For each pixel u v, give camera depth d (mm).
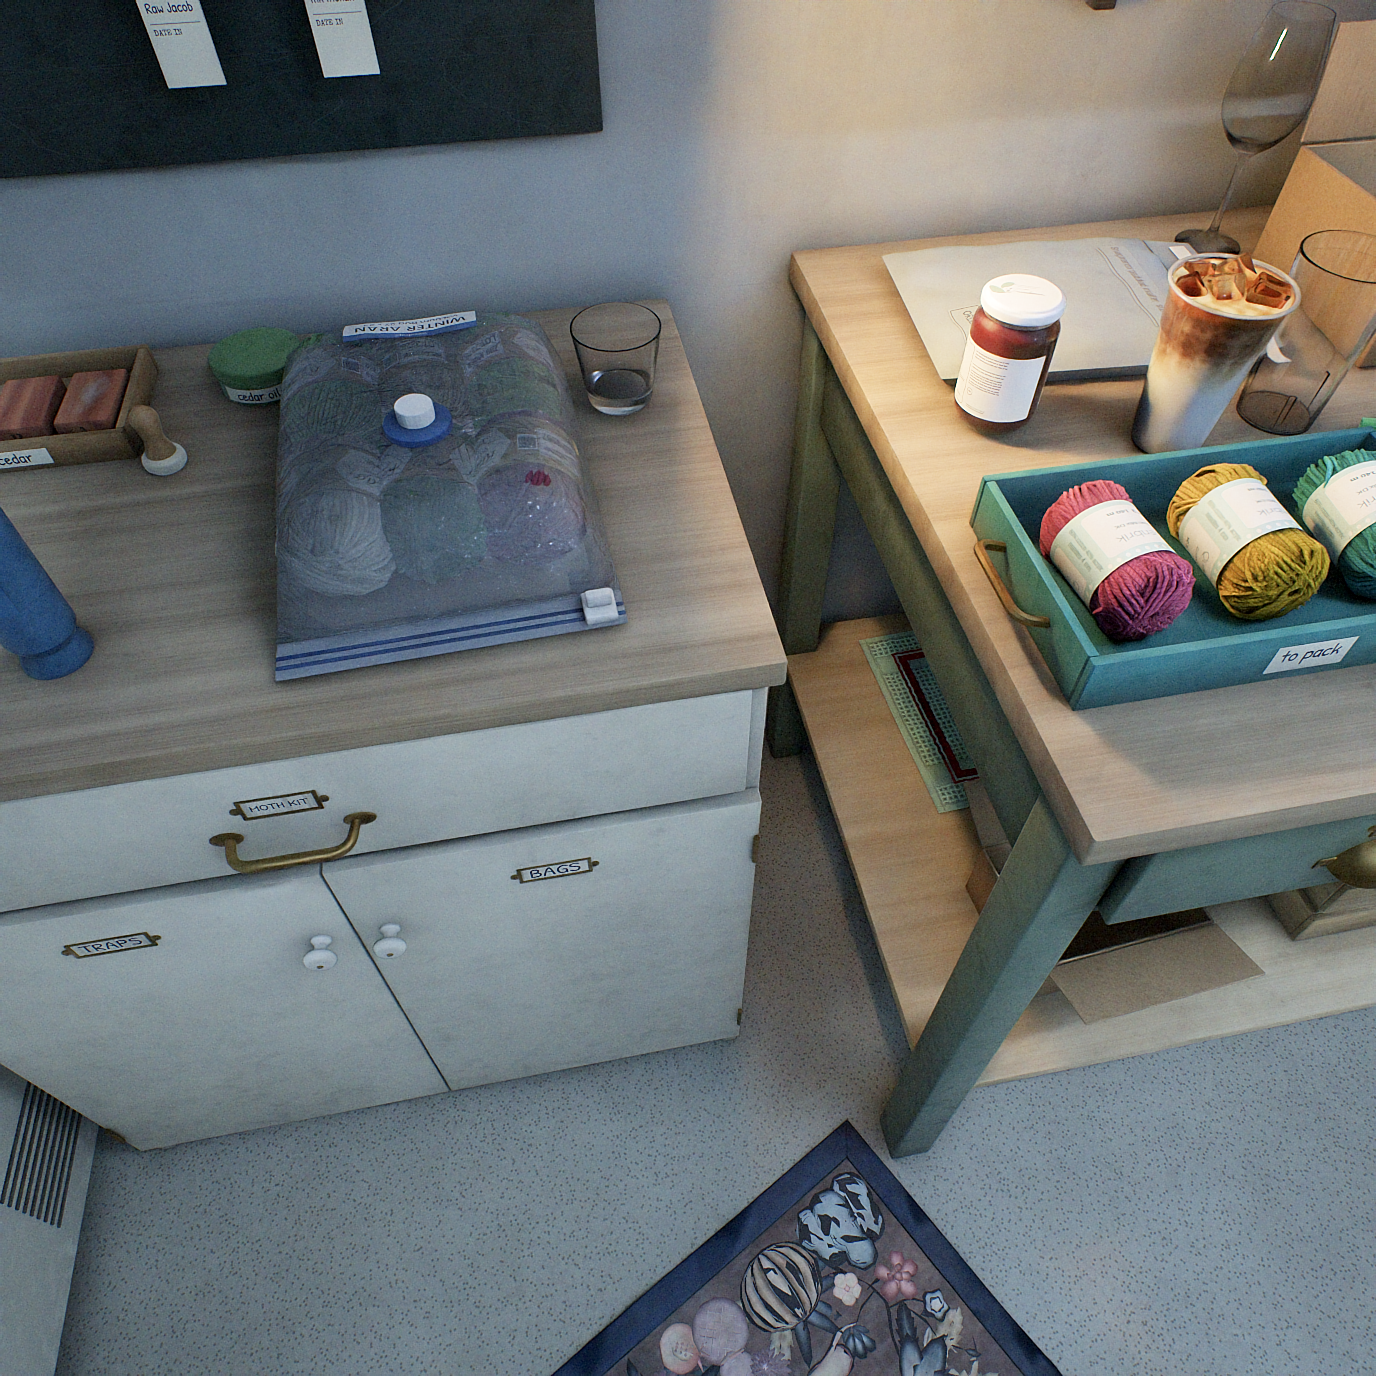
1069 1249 1271
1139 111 1068
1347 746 670
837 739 1440
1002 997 909
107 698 746
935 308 970
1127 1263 1262
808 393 1185
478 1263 1261
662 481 909
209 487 903
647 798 877
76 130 881
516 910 983
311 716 736
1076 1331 1215
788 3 926
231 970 966
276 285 1035
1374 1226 1288
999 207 1122
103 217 954
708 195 1049
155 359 1034
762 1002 1477
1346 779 653
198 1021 1035
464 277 1066
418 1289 1243
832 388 1138
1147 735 675
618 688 756
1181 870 722
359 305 1068
